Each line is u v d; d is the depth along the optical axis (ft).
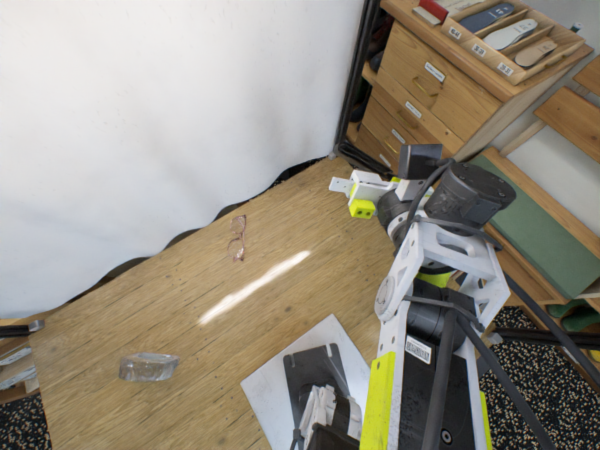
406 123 3.666
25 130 0.933
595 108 2.852
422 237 0.701
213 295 1.921
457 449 0.483
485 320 0.630
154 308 1.884
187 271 1.995
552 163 3.626
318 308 1.884
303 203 2.237
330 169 2.382
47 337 1.805
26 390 3.666
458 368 0.589
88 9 0.785
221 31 1.034
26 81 0.818
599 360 3.760
